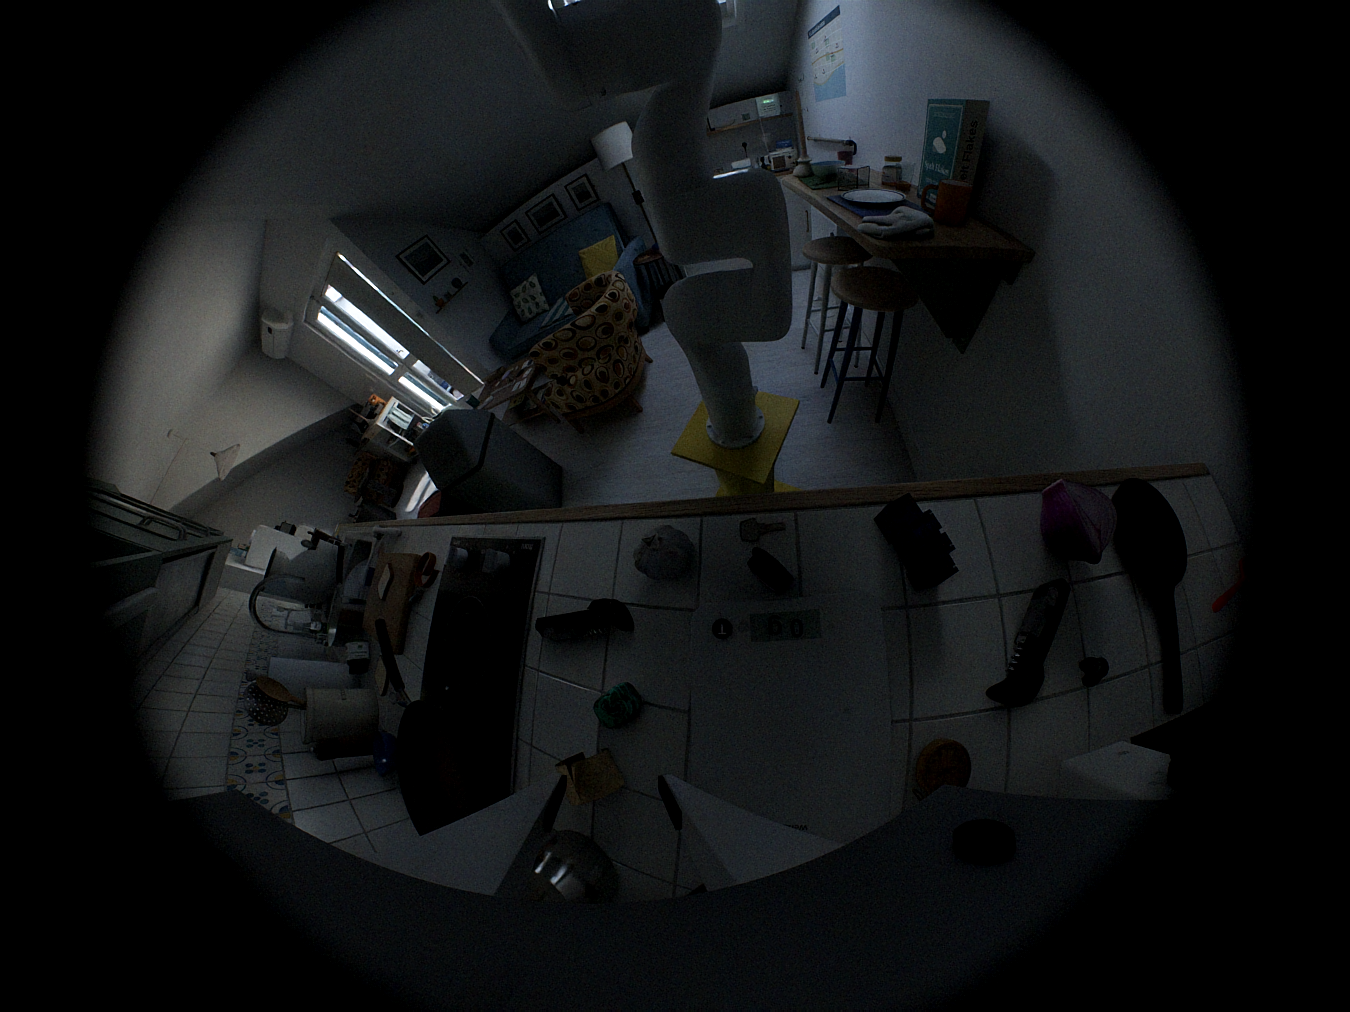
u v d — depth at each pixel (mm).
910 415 971
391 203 914
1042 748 82
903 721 150
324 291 1120
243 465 1239
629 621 262
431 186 990
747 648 208
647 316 1978
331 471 2727
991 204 260
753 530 263
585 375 1383
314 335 1410
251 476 1592
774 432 514
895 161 408
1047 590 123
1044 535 134
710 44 73
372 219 928
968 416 601
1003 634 139
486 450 1131
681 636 248
